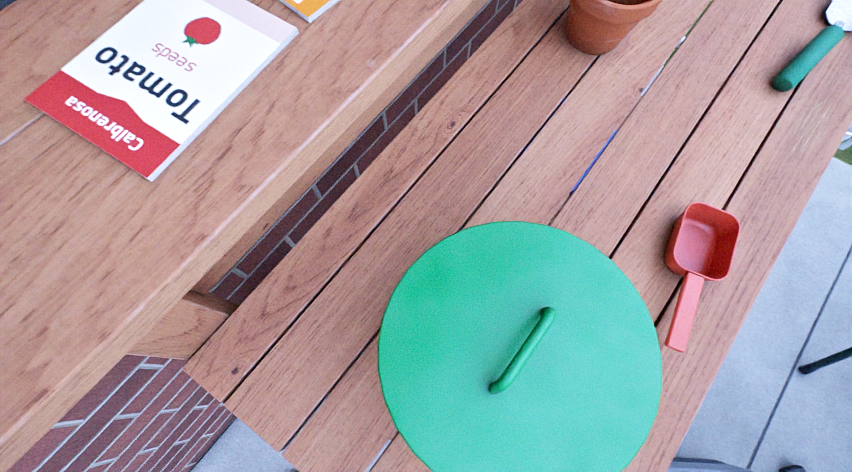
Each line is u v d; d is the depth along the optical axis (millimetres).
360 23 260
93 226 215
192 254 211
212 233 215
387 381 370
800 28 732
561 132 657
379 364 375
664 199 624
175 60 243
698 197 626
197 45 247
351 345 548
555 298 397
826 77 700
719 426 1322
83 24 255
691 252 596
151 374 758
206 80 240
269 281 573
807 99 686
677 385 540
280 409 521
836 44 722
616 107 674
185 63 243
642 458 512
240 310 559
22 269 207
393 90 650
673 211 618
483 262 407
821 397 1357
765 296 1459
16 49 248
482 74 689
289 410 521
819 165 647
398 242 594
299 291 569
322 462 504
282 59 250
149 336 443
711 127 666
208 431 1181
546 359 379
